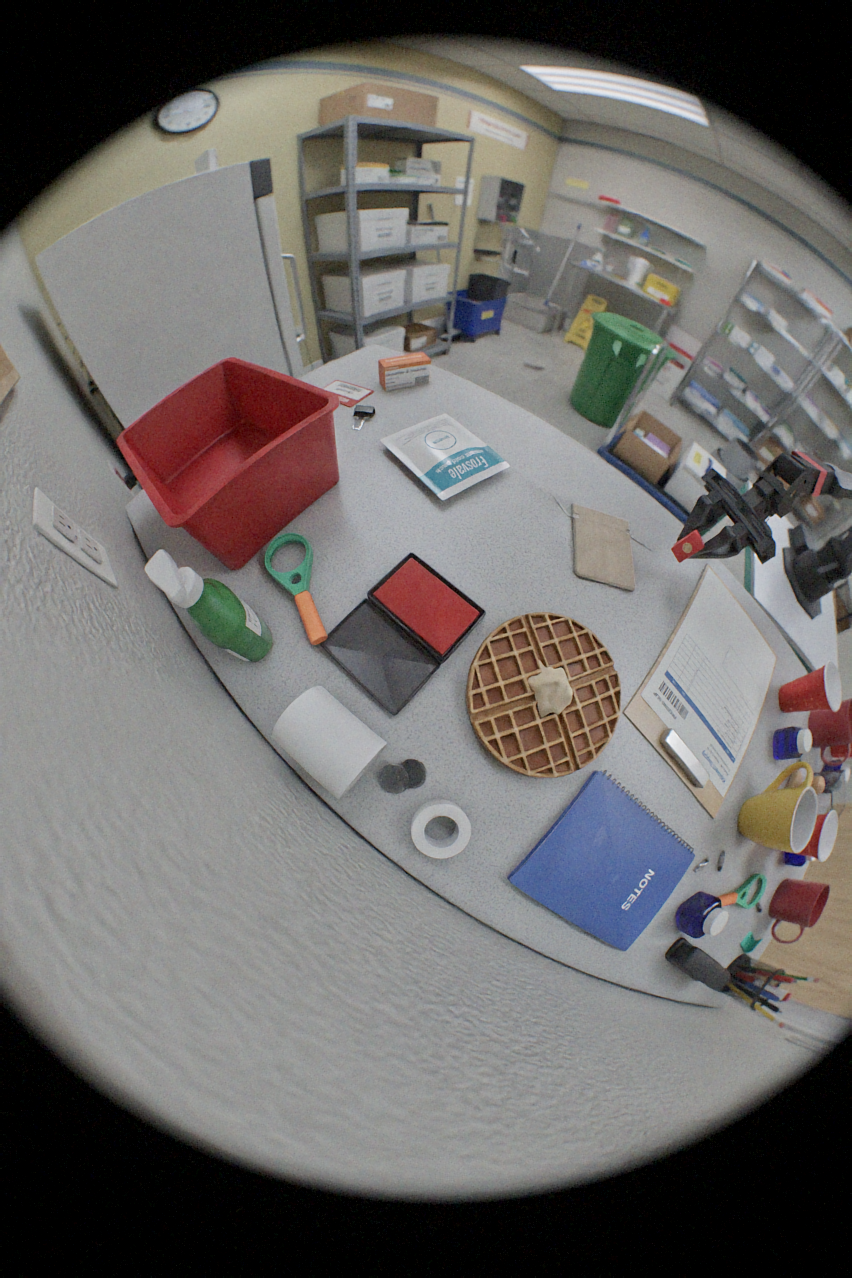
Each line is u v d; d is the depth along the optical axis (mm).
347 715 270
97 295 191
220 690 304
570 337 2433
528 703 318
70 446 244
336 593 359
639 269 1477
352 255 956
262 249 419
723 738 322
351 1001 74
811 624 470
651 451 1382
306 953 90
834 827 174
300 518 392
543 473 451
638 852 264
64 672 94
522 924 244
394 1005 83
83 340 247
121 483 471
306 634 340
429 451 415
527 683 322
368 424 465
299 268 1096
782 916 177
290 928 100
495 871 267
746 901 229
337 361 546
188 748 167
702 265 1107
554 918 246
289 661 328
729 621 387
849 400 808
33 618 84
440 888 258
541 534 409
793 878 217
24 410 111
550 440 483
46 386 186
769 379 1491
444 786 297
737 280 981
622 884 250
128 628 197
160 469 379
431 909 222
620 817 280
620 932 226
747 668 361
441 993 109
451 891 257
